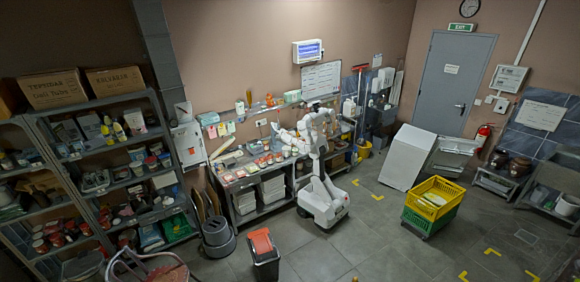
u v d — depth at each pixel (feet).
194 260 10.529
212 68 9.930
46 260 9.802
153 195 10.575
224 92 10.619
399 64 15.366
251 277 9.803
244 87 10.993
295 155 11.333
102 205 9.488
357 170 15.251
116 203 10.273
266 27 10.335
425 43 14.507
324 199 11.249
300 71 12.117
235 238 11.396
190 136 9.316
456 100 14.152
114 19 7.763
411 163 12.474
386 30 13.901
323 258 10.370
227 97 10.787
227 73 10.331
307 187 12.271
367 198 13.201
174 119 8.871
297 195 12.603
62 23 7.227
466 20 12.556
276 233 11.542
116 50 8.115
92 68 8.001
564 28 10.039
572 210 10.585
